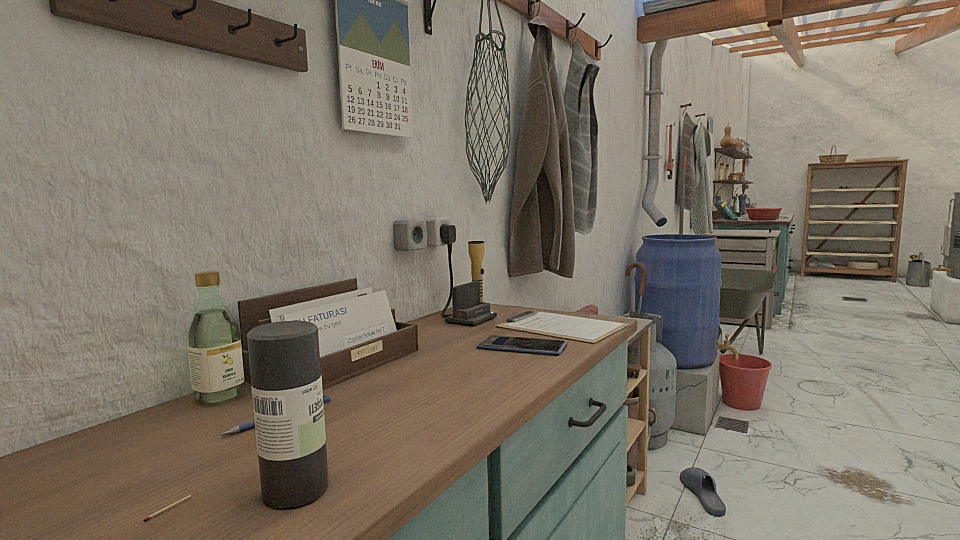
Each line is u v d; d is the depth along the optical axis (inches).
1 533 17.54
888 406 105.47
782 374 125.06
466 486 23.58
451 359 35.21
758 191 282.32
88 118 25.25
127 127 26.71
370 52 39.64
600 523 40.43
